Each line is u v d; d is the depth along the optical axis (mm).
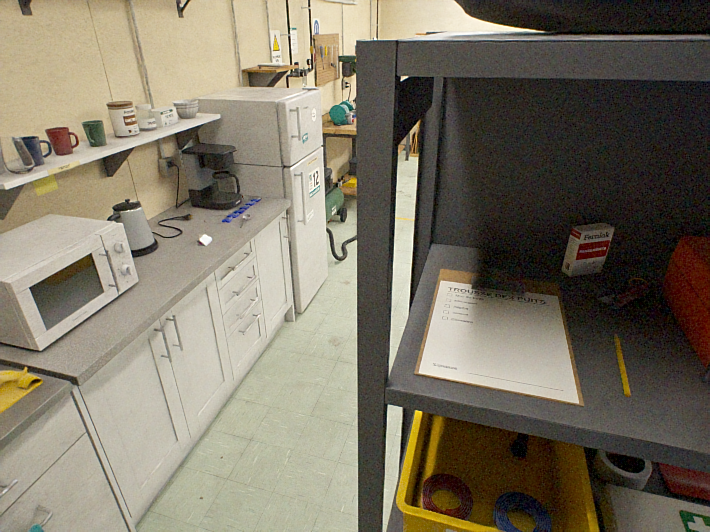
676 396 609
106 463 1548
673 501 874
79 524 1440
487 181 944
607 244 880
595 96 816
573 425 568
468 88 872
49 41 1764
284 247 2772
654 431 558
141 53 2193
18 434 1173
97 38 1972
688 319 715
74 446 1380
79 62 1902
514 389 620
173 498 1948
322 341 2903
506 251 1003
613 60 379
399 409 2382
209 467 2083
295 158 2659
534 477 988
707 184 829
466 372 651
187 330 1918
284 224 2727
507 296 831
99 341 1476
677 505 867
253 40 3219
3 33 1597
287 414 2361
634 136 827
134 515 1828
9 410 1214
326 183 4165
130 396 1632
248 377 2614
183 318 1879
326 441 2205
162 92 2402
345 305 3272
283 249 2761
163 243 2141
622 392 617
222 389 2259
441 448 1059
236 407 2409
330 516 1868
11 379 1296
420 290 860
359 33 5597
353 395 2476
